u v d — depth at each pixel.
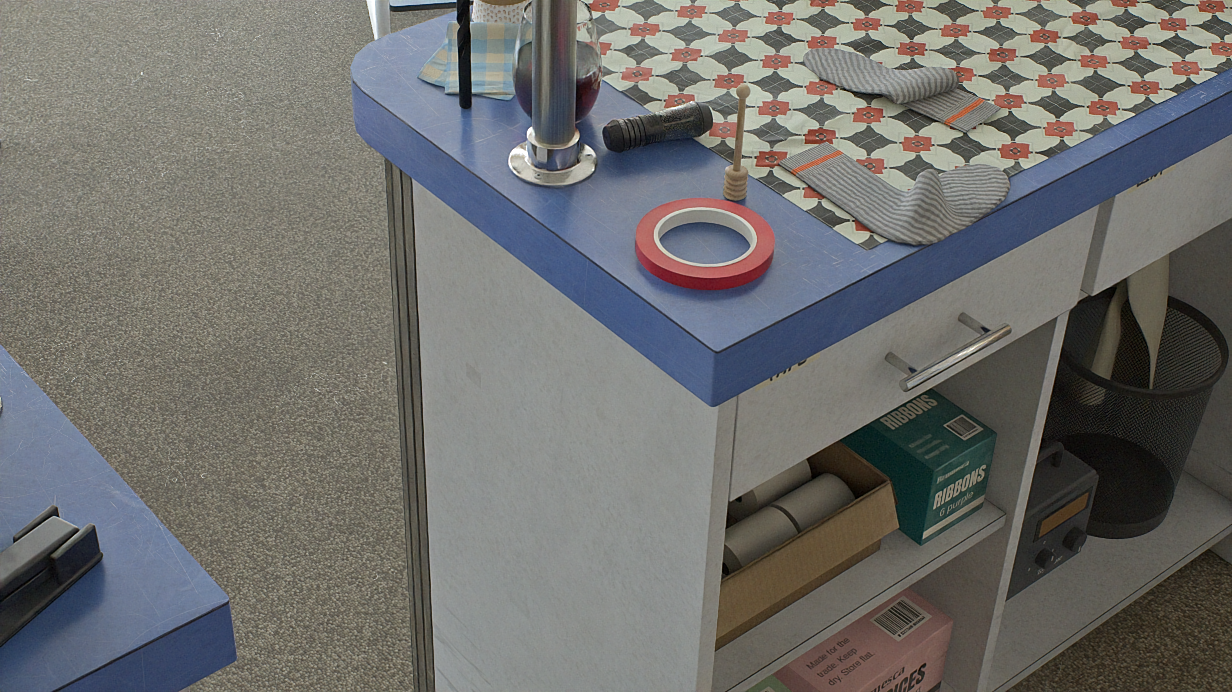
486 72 1.787
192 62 3.606
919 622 2.192
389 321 2.988
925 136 1.726
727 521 2.052
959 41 1.867
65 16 3.731
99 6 3.767
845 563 1.992
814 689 2.111
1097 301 2.492
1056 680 2.435
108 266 3.082
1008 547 2.105
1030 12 1.919
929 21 1.898
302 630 2.465
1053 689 2.422
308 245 3.145
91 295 3.019
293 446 2.748
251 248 3.133
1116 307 2.494
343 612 2.492
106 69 3.575
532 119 1.640
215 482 2.683
